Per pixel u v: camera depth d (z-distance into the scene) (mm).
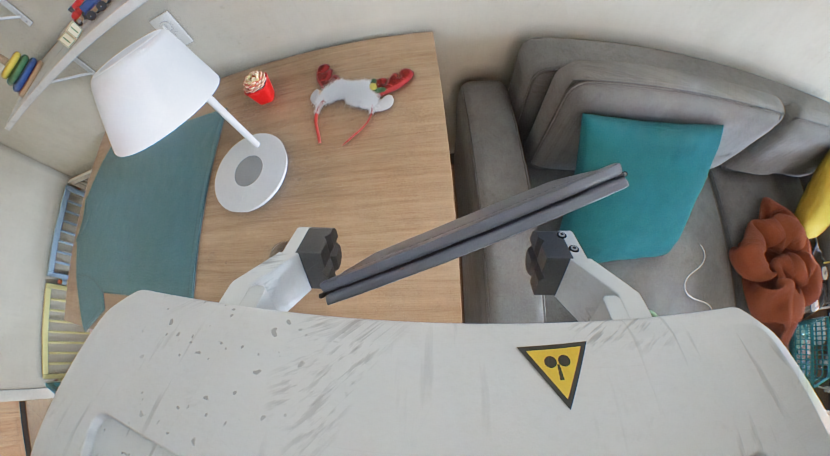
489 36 636
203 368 52
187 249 569
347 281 86
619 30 536
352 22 603
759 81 421
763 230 526
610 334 51
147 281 573
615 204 524
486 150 682
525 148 745
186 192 612
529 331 55
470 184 706
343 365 52
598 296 74
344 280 86
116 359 52
